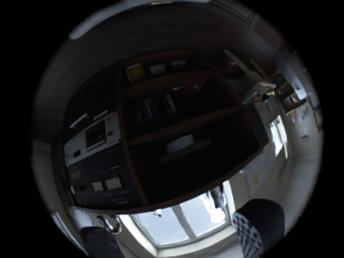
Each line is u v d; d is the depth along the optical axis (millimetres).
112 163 237
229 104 379
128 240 423
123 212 181
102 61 299
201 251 415
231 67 714
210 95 500
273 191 634
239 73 873
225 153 499
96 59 254
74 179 192
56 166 337
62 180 213
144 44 340
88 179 209
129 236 451
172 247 557
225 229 629
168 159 702
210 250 411
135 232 528
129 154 236
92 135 280
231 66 695
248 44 344
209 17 166
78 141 238
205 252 401
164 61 451
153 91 374
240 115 335
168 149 433
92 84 315
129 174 235
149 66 450
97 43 156
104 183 216
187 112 763
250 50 419
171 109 409
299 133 578
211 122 367
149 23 194
